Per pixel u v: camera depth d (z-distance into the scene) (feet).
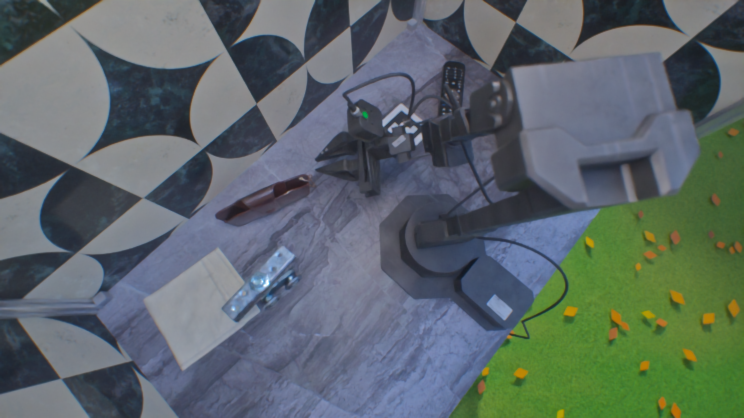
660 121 0.532
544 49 1.935
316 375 1.739
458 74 2.246
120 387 1.539
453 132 1.110
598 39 1.688
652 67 0.562
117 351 1.715
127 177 1.424
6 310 1.335
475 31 2.184
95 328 1.727
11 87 0.912
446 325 1.824
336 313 1.835
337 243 1.955
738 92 1.445
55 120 1.054
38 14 0.853
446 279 1.869
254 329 1.804
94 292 1.773
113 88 1.125
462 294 1.768
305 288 1.874
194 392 1.708
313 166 2.103
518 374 3.998
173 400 1.695
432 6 2.283
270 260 1.528
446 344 1.794
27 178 1.109
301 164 2.106
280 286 1.875
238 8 1.282
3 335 1.297
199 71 1.340
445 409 1.699
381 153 1.617
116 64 1.080
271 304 1.769
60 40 0.925
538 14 1.810
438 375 1.747
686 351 4.103
